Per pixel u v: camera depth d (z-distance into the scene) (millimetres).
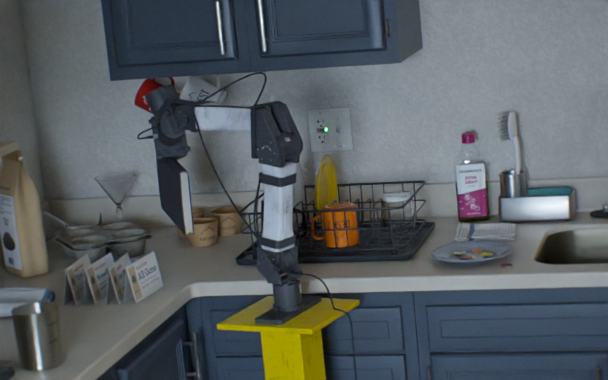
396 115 4344
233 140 4474
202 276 3939
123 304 3744
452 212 4344
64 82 4564
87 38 4520
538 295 3718
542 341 3719
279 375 3636
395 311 3793
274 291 3625
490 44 4242
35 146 4600
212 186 4517
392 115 4347
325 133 4398
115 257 4231
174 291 3819
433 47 4281
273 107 3580
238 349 3912
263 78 4416
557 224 4133
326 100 4384
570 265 3716
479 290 3751
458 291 3764
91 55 4527
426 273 3766
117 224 4378
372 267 3869
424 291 3784
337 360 3854
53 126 4600
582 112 4219
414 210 4369
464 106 4293
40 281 4045
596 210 4213
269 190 3579
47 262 4121
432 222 4222
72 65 4547
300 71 4386
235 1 4072
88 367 3276
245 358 3913
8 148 3862
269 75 4410
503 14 4218
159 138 3808
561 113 4233
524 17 4206
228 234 4364
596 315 3675
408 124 4341
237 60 4102
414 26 4192
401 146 4358
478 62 4260
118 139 4559
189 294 3864
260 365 3906
